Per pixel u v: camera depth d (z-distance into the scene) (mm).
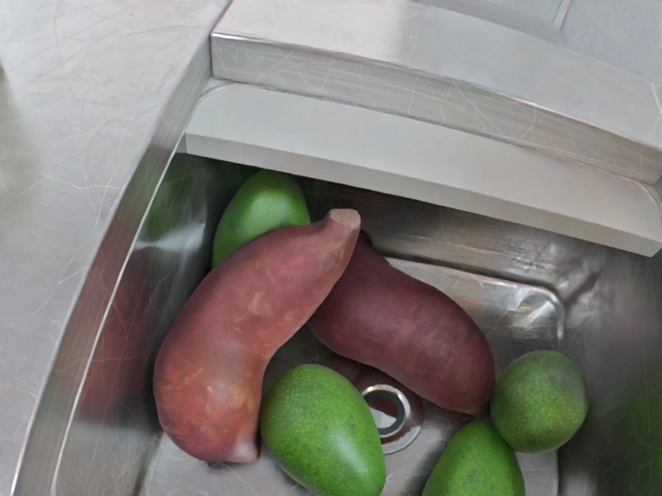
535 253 386
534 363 292
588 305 368
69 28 272
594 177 296
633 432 258
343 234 282
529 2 1585
